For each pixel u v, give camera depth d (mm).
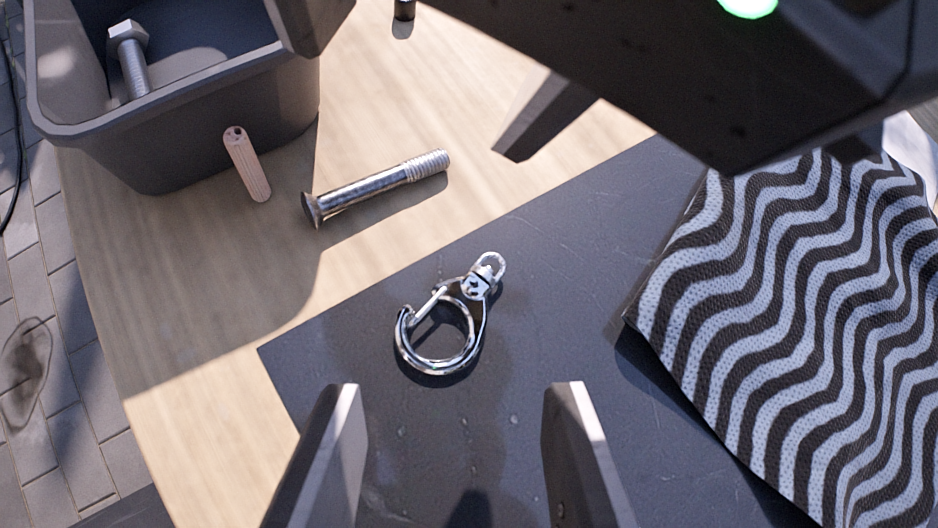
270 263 176
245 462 149
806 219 202
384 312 173
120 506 614
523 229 190
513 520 150
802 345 181
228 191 185
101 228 173
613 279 186
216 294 169
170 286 168
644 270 189
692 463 162
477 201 194
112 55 193
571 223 193
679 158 212
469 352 165
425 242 185
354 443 109
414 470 154
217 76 134
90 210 176
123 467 780
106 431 801
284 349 164
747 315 180
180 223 178
